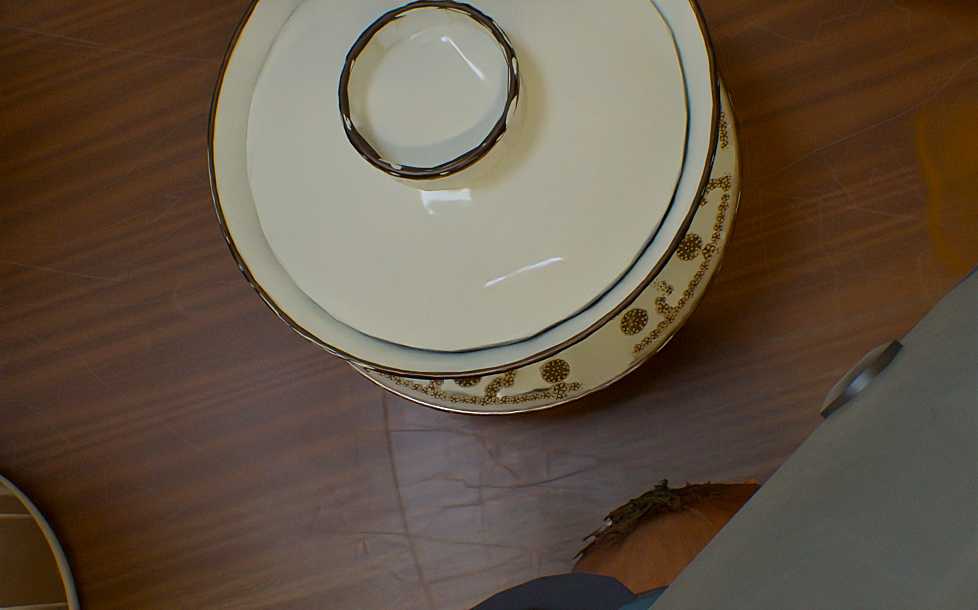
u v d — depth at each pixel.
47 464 0.329
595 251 0.235
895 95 0.293
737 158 0.273
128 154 0.342
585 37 0.240
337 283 0.246
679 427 0.290
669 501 0.238
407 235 0.239
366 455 0.308
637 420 0.293
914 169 0.289
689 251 0.276
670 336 0.269
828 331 0.286
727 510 0.229
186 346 0.326
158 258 0.333
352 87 0.236
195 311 0.327
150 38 0.347
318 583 0.304
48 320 0.337
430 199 0.237
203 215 0.332
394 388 0.282
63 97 0.350
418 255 0.238
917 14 0.296
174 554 0.315
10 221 0.346
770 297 0.291
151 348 0.328
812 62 0.300
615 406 0.295
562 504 0.293
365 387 0.311
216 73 0.340
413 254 0.239
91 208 0.341
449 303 0.238
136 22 0.350
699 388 0.291
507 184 0.234
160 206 0.336
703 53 0.237
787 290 0.290
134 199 0.339
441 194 0.236
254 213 0.260
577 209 0.234
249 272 0.250
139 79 0.346
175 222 0.334
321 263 0.247
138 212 0.337
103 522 0.321
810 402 0.284
